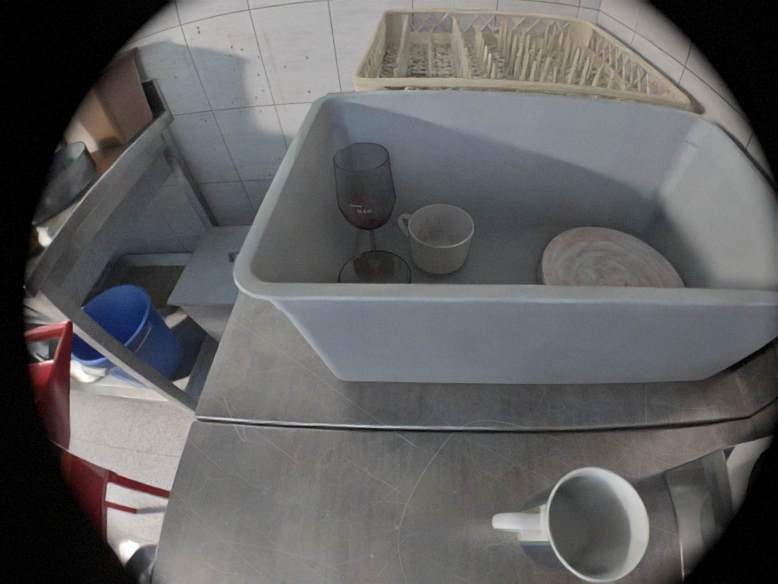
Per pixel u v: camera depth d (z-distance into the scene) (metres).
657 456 0.329
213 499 0.314
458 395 0.378
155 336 0.976
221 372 0.398
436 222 0.498
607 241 0.475
